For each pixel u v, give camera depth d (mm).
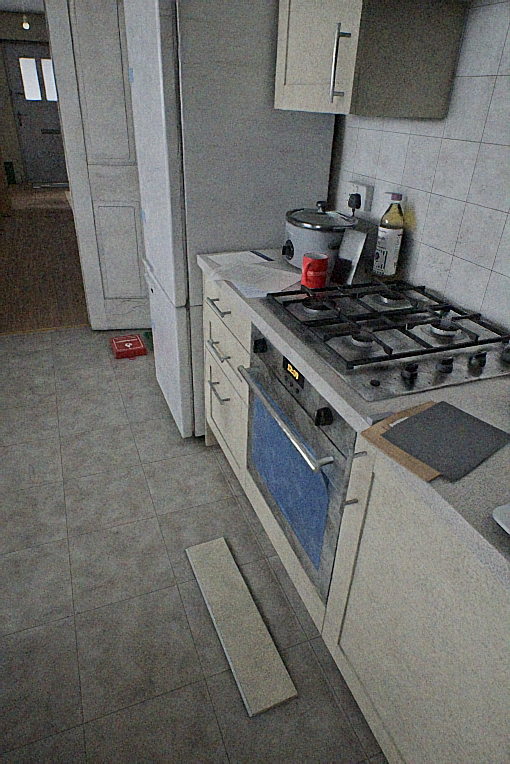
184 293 1935
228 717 1301
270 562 1741
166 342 2245
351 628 1180
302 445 1147
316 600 1340
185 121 1639
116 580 1654
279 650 1464
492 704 758
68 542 1786
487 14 1212
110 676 1382
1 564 1694
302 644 1483
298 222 1630
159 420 2475
